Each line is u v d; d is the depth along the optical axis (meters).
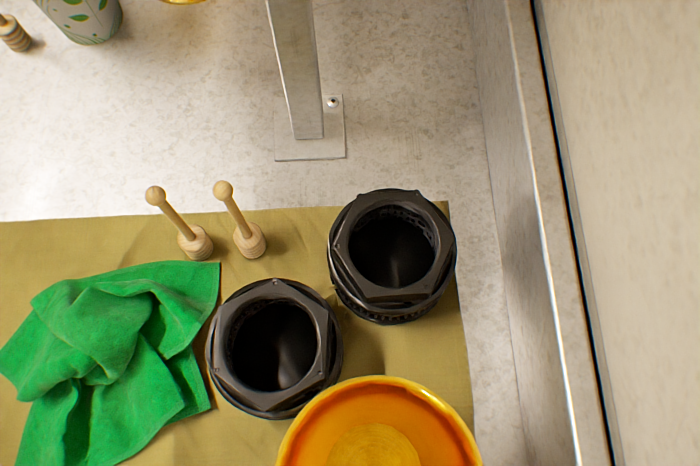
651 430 0.279
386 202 0.417
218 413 0.420
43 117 0.501
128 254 0.460
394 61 0.512
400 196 0.412
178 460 0.406
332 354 0.393
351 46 0.518
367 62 0.513
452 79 0.506
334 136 0.486
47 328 0.437
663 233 0.260
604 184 0.317
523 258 0.393
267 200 0.473
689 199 0.239
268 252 0.458
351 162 0.482
